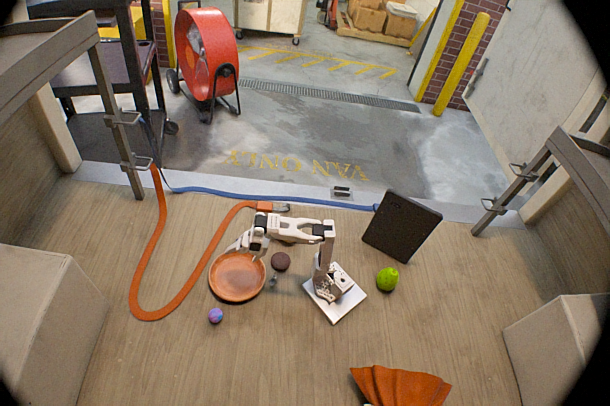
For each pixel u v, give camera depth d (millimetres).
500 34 1497
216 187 1056
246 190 1065
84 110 2215
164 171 1075
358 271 903
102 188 986
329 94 2853
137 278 789
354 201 1100
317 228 668
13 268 507
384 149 2357
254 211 1007
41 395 446
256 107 2525
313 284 830
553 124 1071
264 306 792
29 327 445
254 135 2255
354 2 4221
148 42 1621
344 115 2626
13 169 772
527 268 992
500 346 787
